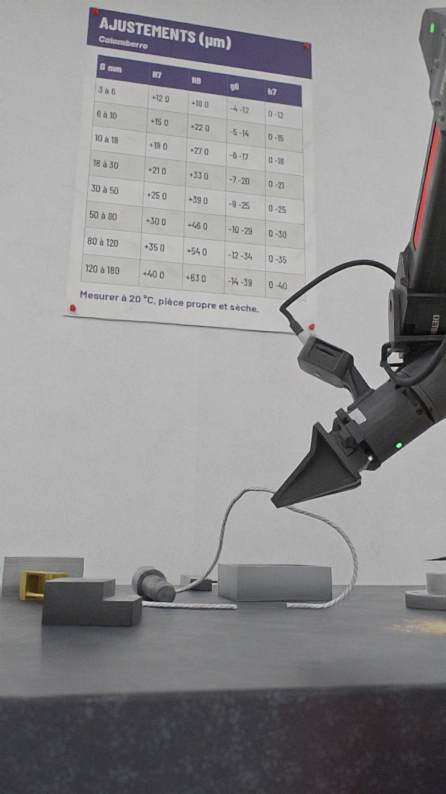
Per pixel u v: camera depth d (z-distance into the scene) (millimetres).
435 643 353
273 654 310
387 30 1248
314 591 623
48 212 1022
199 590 738
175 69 1130
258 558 955
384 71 1222
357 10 1245
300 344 1052
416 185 1173
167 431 974
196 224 1065
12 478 915
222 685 240
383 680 253
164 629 396
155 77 1118
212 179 1091
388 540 1001
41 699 220
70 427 948
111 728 222
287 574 619
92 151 1060
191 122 1110
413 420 539
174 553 933
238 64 1158
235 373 1018
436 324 552
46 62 1086
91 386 969
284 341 1048
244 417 1003
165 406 983
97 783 217
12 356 956
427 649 332
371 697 241
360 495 1009
